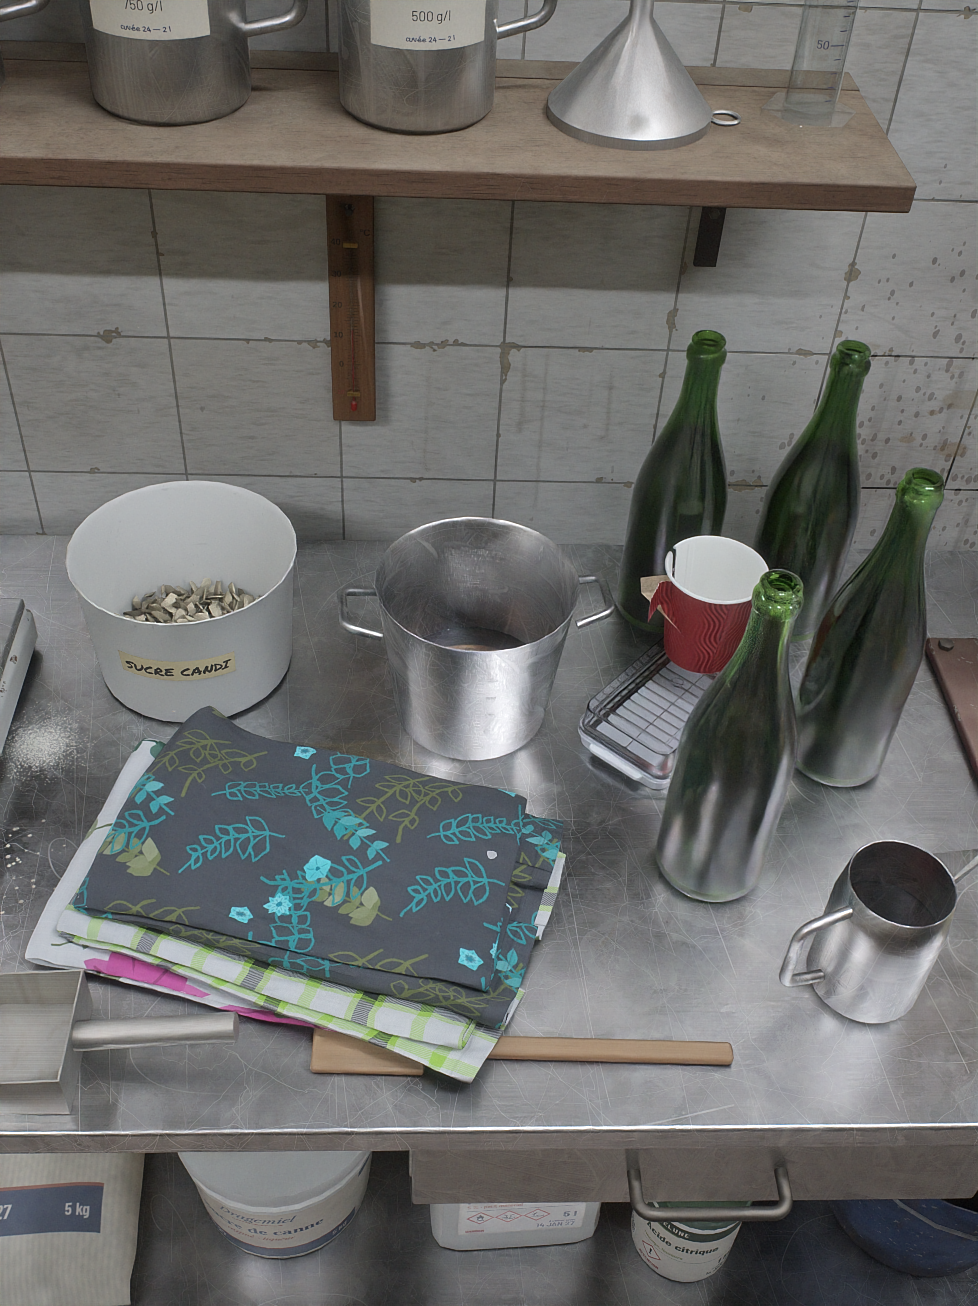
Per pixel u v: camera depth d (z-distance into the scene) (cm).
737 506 136.2
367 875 100.9
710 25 103.5
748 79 103.8
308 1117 90.5
